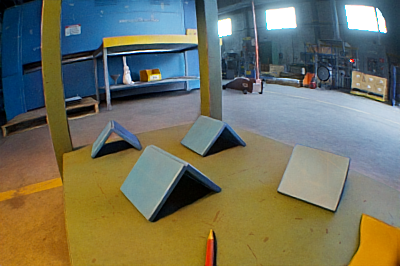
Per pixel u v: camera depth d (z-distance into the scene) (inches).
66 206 10.82
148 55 139.05
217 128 16.51
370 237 6.16
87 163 16.46
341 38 305.79
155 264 7.29
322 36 345.36
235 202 10.76
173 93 144.67
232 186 12.25
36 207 25.28
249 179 12.85
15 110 105.43
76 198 11.62
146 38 92.87
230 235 8.54
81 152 18.99
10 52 91.10
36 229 20.92
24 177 34.34
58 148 18.85
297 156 11.08
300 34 393.71
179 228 9.20
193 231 8.97
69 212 10.30
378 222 6.77
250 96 118.48
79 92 124.79
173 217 9.95
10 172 36.72
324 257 6.43
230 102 97.71
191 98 115.01
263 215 9.54
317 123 60.07
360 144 41.38
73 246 7.96
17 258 15.96
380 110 98.85
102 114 88.96
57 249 18.36
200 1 21.53
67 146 19.27
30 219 22.60
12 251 16.70
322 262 6.24
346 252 6.28
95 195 11.94
